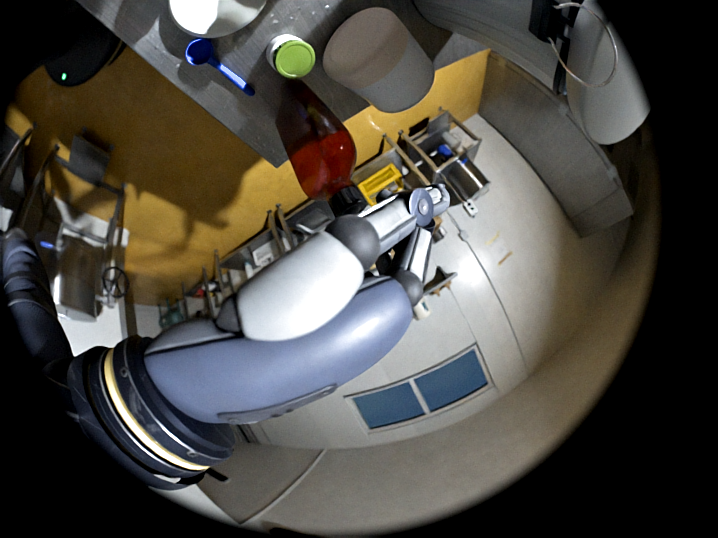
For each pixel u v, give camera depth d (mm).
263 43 184
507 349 1016
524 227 1389
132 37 83
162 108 742
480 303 1379
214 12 109
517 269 1299
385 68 165
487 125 1925
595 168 509
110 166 737
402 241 87
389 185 2125
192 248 1890
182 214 1438
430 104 1601
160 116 768
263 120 281
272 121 290
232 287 2544
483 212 1675
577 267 832
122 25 60
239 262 2159
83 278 391
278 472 635
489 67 1291
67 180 490
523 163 1568
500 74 1212
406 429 1030
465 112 1906
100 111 473
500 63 1108
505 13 71
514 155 1652
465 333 1329
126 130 676
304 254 55
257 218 1985
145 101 645
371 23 150
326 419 1401
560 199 1128
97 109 449
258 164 1430
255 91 236
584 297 623
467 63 1257
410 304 58
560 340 640
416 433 950
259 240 1927
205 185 1338
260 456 967
